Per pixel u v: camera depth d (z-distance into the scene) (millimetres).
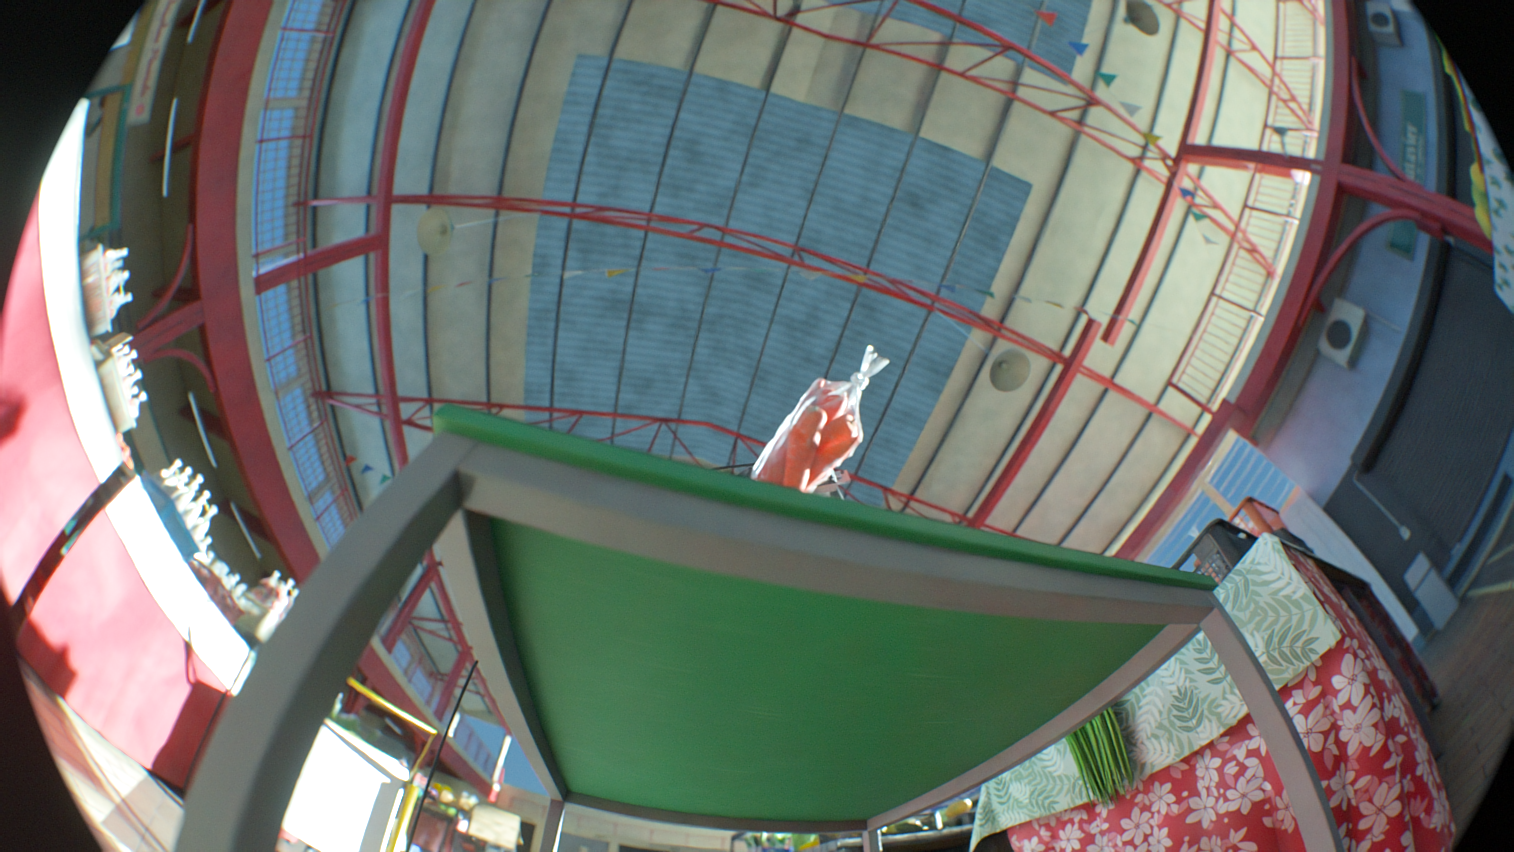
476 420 273
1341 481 2530
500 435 272
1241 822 274
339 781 793
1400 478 1622
